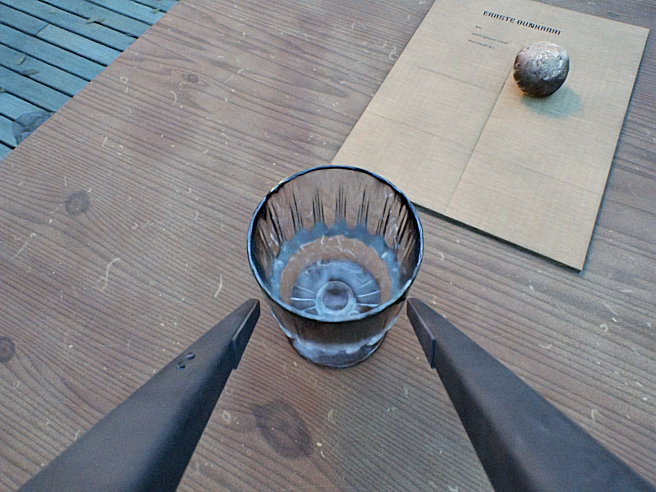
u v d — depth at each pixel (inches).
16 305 11.22
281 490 9.03
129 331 10.79
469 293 11.04
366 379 10.07
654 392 9.80
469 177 12.63
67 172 13.31
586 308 10.78
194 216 12.41
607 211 12.13
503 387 3.97
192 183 12.99
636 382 9.91
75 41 63.42
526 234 11.66
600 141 13.14
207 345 5.06
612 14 16.25
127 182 13.07
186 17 16.92
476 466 9.16
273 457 9.33
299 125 14.03
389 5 16.96
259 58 15.67
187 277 11.47
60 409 9.95
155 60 15.74
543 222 11.82
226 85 15.03
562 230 11.69
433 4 16.65
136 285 11.40
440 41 15.60
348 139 13.47
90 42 63.26
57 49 62.62
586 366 10.10
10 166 13.48
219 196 12.74
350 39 16.05
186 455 3.65
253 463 9.29
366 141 13.41
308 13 16.86
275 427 9.62
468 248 11.67
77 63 61.08
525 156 12.95
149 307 11.09
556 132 13.37
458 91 14.36
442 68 14.92
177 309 11.04
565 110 13.80
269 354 10.41
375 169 12.87
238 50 15.91
